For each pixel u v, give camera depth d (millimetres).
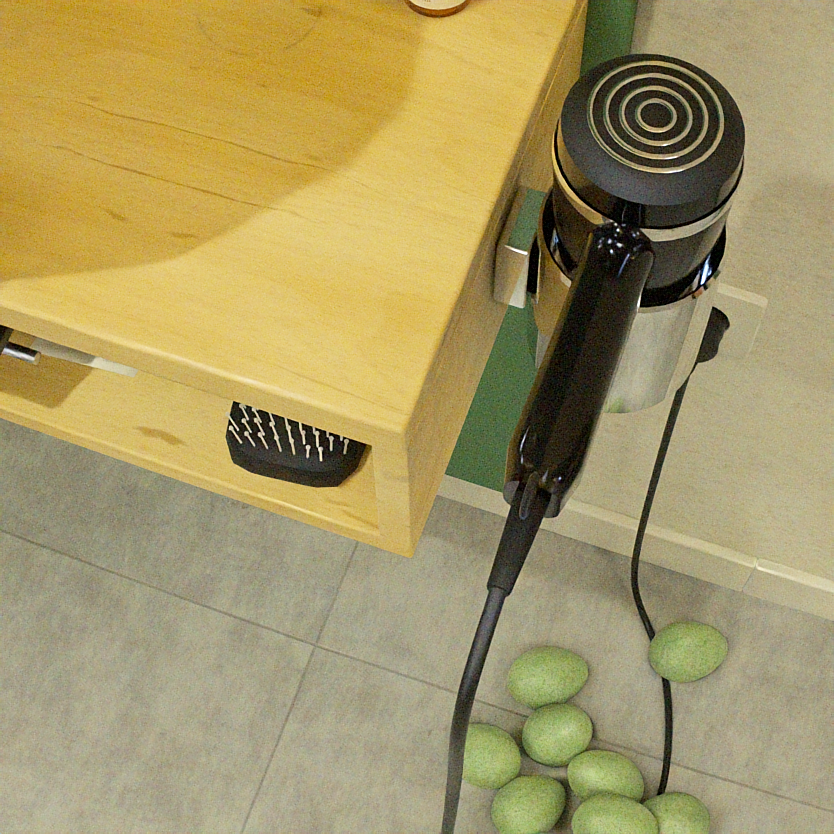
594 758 1366
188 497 1549
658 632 1438
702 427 1252
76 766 1426
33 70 764
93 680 1464
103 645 1480
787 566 1430
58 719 1447
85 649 1478
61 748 1434
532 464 605
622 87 656
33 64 766
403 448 686
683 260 686
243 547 1525
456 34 768
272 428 816
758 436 1231
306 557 1519
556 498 606
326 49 765
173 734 1440
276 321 695
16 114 751
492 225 734
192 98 753
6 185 732
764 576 1439
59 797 1412
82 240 716
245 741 1436
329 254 710
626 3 816
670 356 767
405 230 715
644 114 650
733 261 1031
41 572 1515
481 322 799
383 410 674
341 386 680
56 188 730
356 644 1479
